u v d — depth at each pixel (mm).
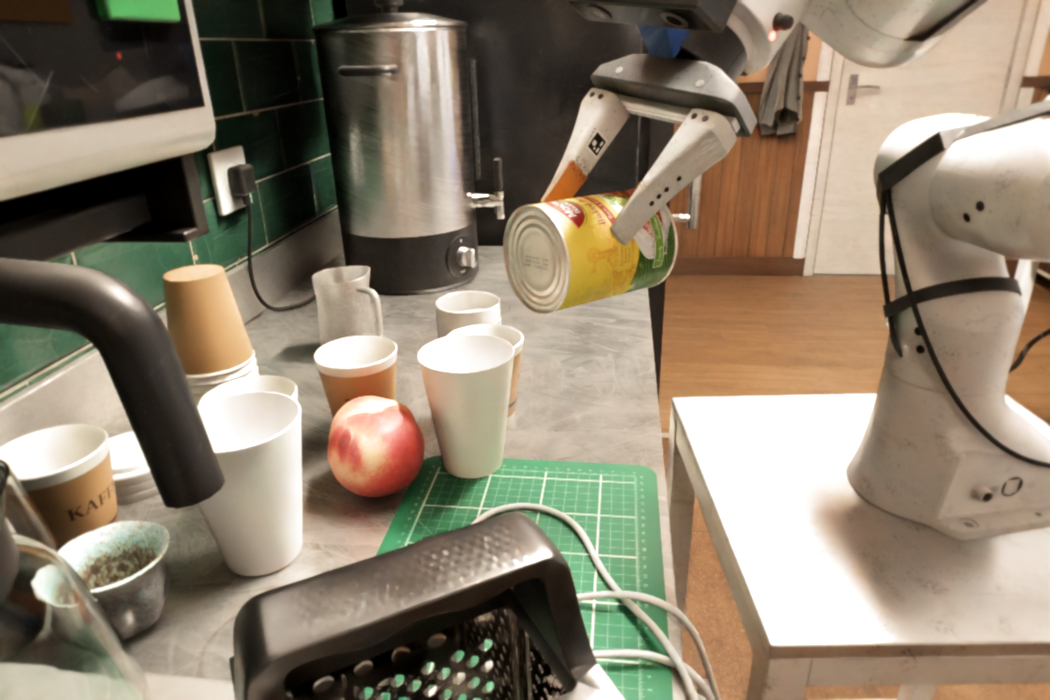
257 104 1074
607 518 579
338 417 615
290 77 1179
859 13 475
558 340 939
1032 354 2989
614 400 776
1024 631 588
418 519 585
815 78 3652
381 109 1011
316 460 680
